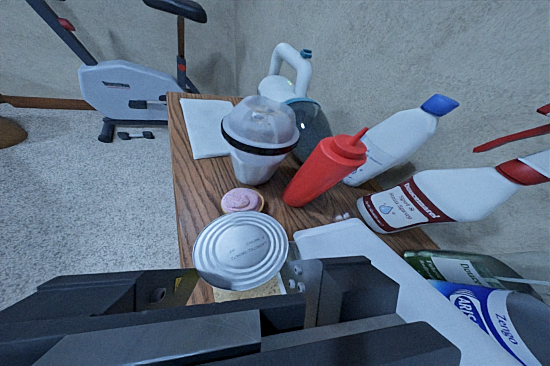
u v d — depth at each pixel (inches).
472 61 8.64
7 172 33.17
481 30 8.15
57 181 34.42
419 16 10.07
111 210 33.40
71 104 46.75
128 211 34.08
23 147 37.30
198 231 8.22
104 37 36.74
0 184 31.52
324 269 2.51
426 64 10.32
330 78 17.61
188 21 38.30
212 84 53.66
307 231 7.79
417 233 11.89
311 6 17.53
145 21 36.31
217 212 9.12
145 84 38.06
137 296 2.01
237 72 49.83
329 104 18.69
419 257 9.19
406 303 4.57
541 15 6.74
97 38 36.57
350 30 14.27
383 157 9.78
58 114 45.80
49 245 27.59
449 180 6.92
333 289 2.23
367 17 12.77
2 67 36.44
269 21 25.96
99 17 33.90
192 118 13.42
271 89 12.90
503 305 4.95
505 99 8.02
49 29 33.45
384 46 12.20
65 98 45.34
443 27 9.28
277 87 12.66
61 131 42.50
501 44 7.74
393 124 8.81
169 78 38.79
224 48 45.36
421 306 4.40
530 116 7.52
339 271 2.47
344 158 5.67
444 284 6.79
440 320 4.06
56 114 45.63
